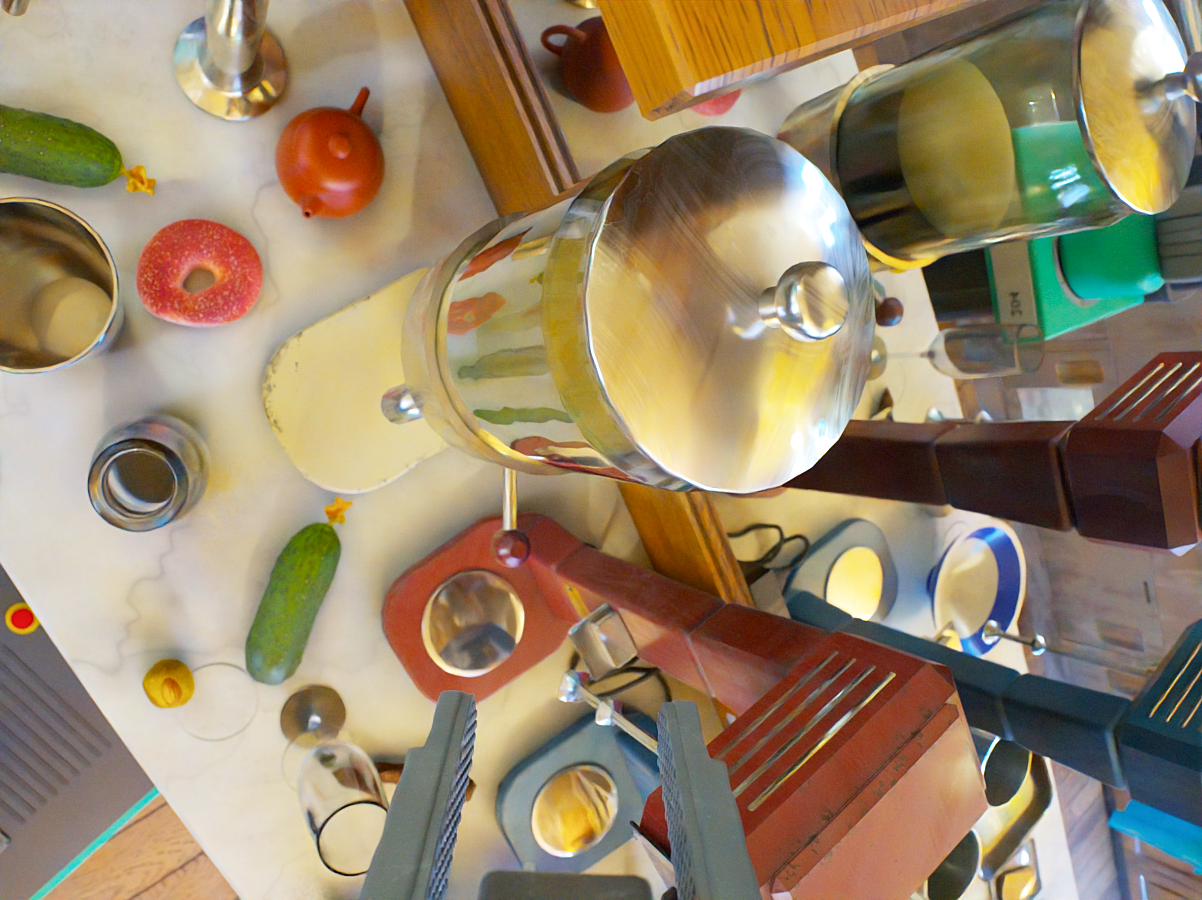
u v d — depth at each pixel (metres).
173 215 0.590
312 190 0.587
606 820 0.787
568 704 0.789
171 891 1.461
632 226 0.238
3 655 1.096
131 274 0.580
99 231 0.567
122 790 1.185
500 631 0.716
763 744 0.339
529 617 0.732
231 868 0.648
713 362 0.247
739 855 0.183
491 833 0.760
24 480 0.557
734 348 0.249
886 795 0.302
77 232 0.448
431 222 0.685
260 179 0.617
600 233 0.237
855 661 0.361
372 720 0.697
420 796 0.198
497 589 0.711
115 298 0.429
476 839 0.753
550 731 0.782
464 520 0.722
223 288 0.590
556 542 0.685
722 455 0.260
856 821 0.296
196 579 0.620
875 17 0.184
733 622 0.460
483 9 0.564
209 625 0.627
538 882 0.133
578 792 0.768
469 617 0.701
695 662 0.489
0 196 0.534
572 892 0.131
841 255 0.275
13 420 0.551
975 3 0.223
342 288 0.655
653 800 0.339
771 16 0.169
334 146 0.566
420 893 0.168
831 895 0.292
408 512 0.697
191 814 0.630
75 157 0.519
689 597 0.513
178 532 0.611
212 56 0.546
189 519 0.614
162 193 0.585
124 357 0.583
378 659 0.695
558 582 0.663
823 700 0.347
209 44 0.532
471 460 0.721
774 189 0.258
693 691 0.861
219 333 0.613
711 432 0.255
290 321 0.638
